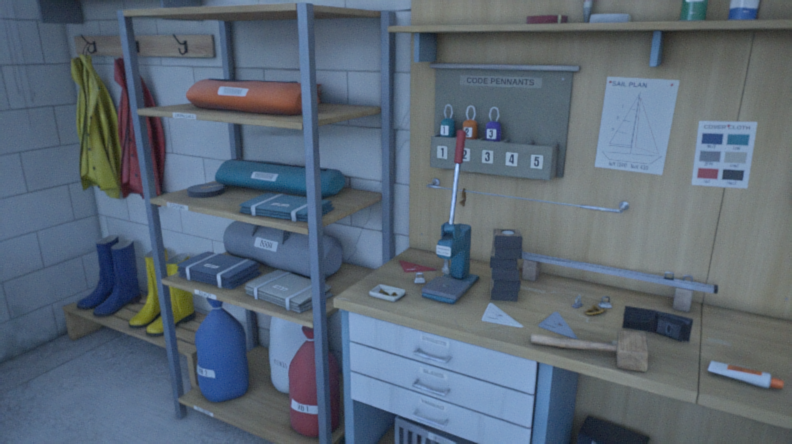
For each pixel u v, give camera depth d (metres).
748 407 1.316
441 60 2.037
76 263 3.333
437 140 2.034
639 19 1.692
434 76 2.067
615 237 1.906
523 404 1.632
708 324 1.694
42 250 3.143
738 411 1.329
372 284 1.974
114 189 3.104
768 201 1.658
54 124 3.096
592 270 1.897
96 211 3.395
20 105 2.927
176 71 2.745
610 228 1.906
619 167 1.837
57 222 3.194
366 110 2.098
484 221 2.130
